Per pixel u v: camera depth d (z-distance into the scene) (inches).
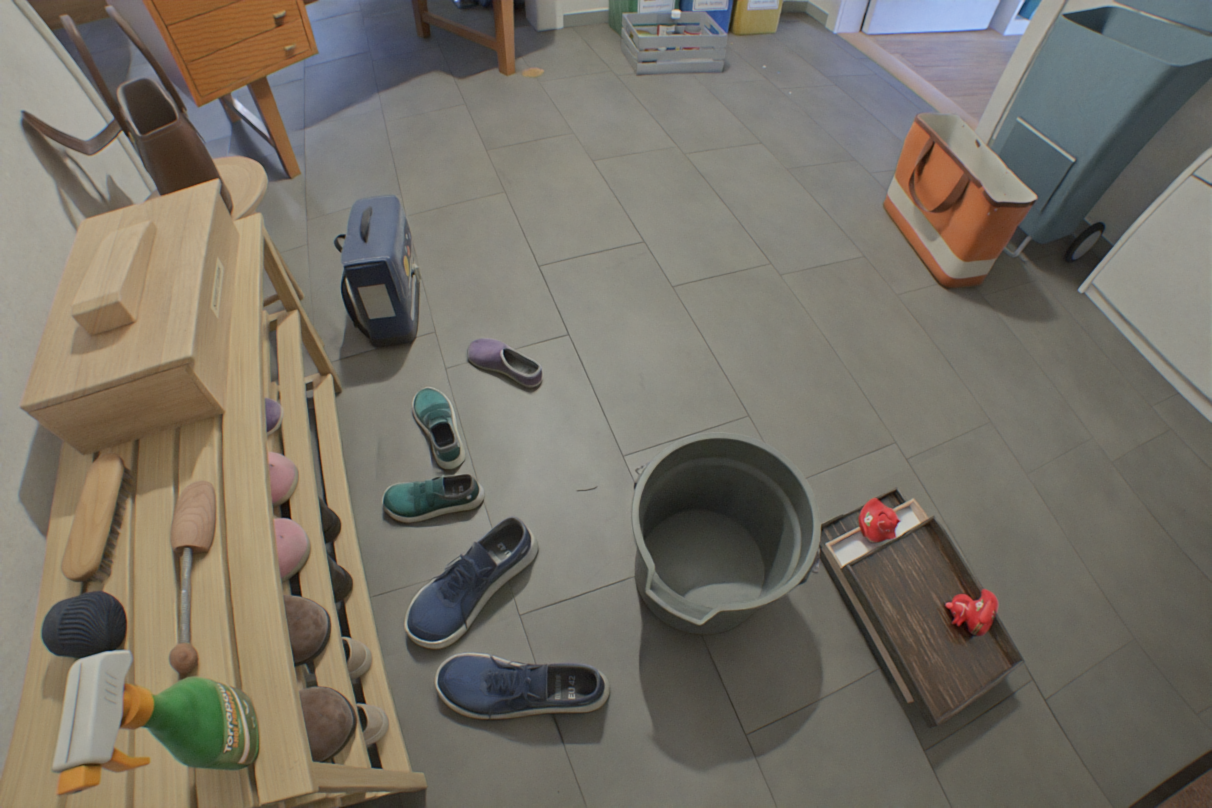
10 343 26.21
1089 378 56.55
